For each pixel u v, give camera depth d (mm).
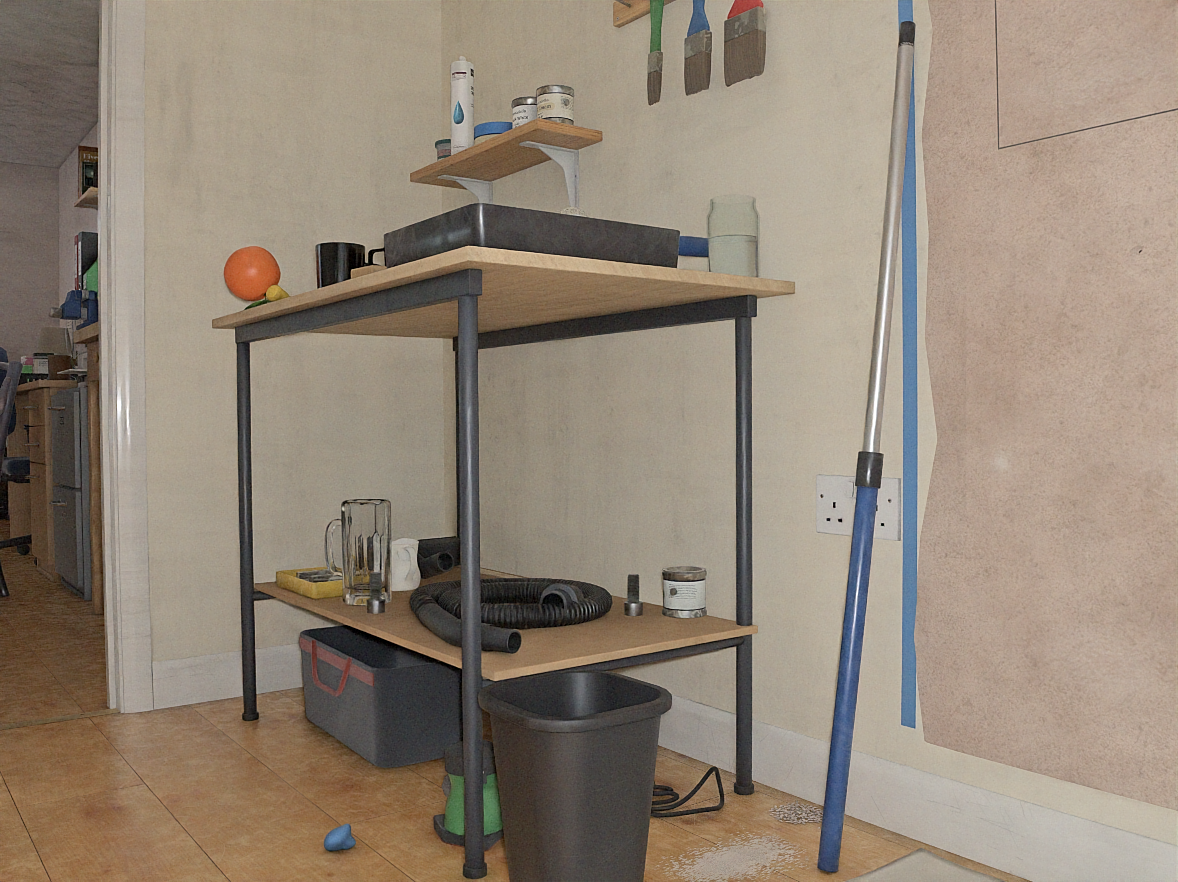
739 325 1554
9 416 3415
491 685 1188
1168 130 1102
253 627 1977
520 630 1542
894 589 1421
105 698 2126
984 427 1297
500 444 2242
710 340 1708
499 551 2254
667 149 1784
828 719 1520
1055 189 1211
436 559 1987
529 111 1949
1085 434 1189
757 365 1624
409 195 2382
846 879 1266
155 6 2033
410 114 2380
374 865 1320
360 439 2319
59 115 5439
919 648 1388
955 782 1339
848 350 1478
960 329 1322
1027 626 1253
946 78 1330
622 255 1388
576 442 2017
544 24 2077
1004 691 1279
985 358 1293
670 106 1775
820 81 1507
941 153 1341
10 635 2758
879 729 1445
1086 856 1188
